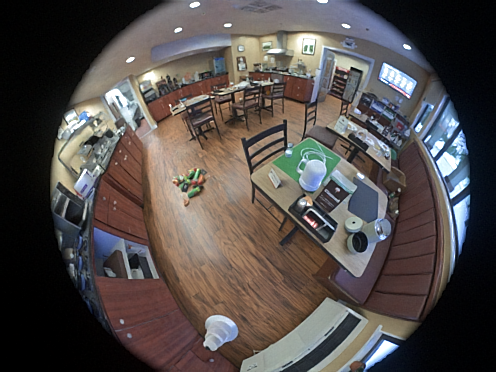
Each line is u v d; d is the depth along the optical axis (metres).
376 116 1.770
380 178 0.964
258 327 0.634
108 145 0.901
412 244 0.362
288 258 1.019
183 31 0.893
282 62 2.810
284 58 2.718
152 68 1.767
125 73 0.810
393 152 1.148
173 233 1.129
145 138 2.524
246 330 0.611
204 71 3.214
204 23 0.856
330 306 0.566
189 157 1.814
